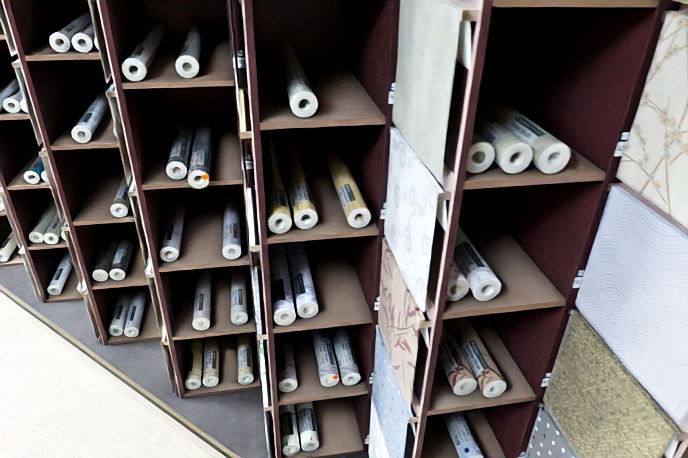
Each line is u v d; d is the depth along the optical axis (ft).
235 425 6.349
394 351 4.354
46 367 7.584
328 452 6.002
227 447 6.085
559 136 3.644
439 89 2.923
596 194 3.296
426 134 3.178
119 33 4.621
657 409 2.986
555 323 3.874
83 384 7.332
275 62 5.325
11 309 8.654
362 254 5.242
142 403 7.077
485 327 4.928
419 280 3.548
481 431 5.112
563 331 3.876
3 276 8.779
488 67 4.626
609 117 3.122
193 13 6.068
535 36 3.844
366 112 4.047
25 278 8.747
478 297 3.648
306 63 5.318
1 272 8.873
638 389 3.109
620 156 3.139
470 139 2.890
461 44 2.762
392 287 4.288
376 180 4.408
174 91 6.486
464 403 4.152
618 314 3.222
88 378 7.428
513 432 4.680
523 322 4.352
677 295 2.752
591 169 3.225
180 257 5.800
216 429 6.293
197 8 6.048
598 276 3.404
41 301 8.248
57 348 7.917
